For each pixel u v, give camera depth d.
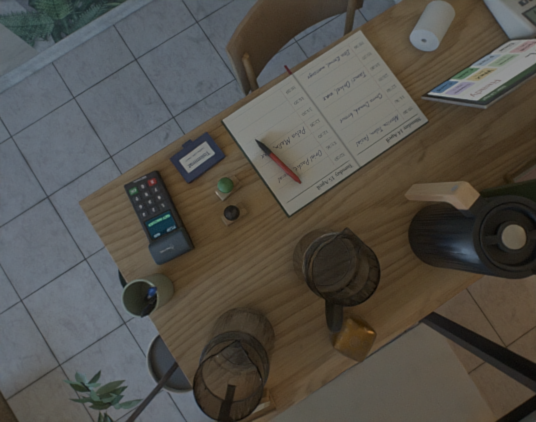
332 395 1.206
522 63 0.629
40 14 1.322
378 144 0.732
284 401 0.705
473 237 0.499
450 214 0.580
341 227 0.731
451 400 1.206
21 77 1.510
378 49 0.759
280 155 0.730
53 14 1.354
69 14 1.394
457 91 0.663
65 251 1.468
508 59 0.666
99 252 1.468
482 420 1.201
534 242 0.510
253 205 0.733
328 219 0.732
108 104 1.515
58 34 1.448
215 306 0.718
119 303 1.454
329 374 0.709
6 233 1.473
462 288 0.723
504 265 0.496
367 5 1.552
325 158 0.730
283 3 0.766
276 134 0.733
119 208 0.732
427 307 0.719
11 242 1.470
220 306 0.718
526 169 0.736
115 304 1.453
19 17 1.284
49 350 1.439
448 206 0.617
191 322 0.715
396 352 1.217
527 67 0.610
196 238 0.728
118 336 1.444
